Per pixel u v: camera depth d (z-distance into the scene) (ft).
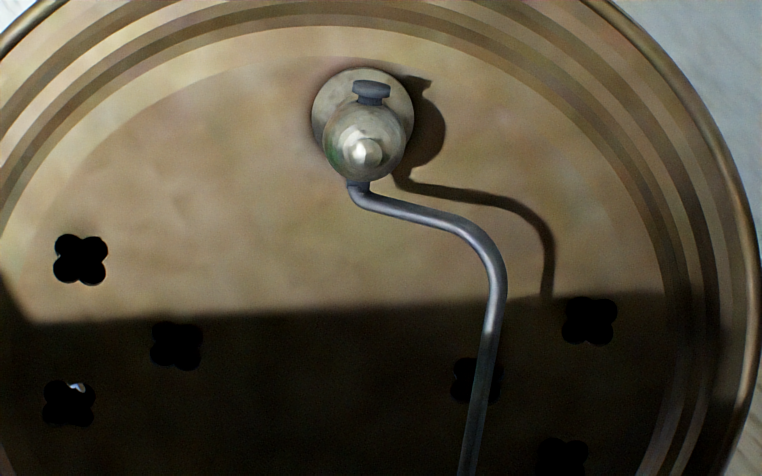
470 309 0.426
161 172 0.411
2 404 0.433
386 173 0.380
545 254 0.422
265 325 0.426
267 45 0.401
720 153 0.427
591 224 0.419
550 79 0.410
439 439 0.439
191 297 0.423
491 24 0.408
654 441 0.443
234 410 0.434
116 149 0.409
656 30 0.778
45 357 0.428
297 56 0.402
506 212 0.417
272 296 0.423
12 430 0.435
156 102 0.405
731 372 0.449
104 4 0.408
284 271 0.421
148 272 0.420
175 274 0.421
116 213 0.415
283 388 0.432
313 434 0.437
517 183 0.415
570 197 0.417
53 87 0.411
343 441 0.438
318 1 0.403
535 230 0.419
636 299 0.427
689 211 0.428
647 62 0.419
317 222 0.417
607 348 0.431
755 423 0.860
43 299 0.422
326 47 0.402
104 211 0.414
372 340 0.428
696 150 0.426
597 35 0.415
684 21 0.743
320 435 0.437
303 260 0.420
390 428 0.437
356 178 0.379
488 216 0.418
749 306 0.442
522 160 0.413
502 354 0.431
